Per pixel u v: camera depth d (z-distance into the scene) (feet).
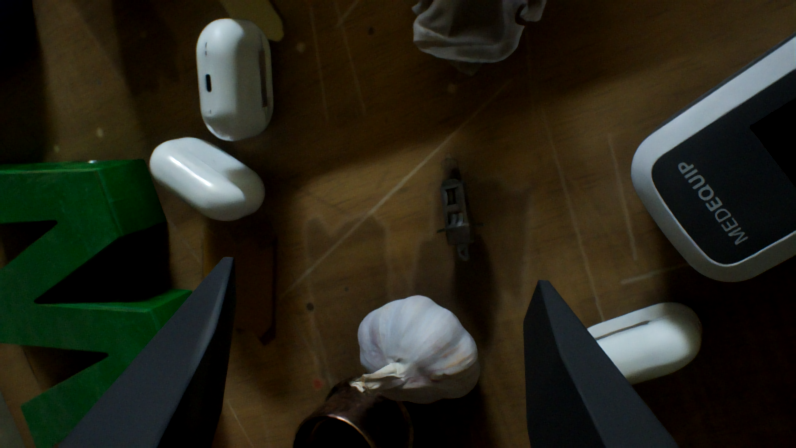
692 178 0.895
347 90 1.270
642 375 1.017
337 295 1.372
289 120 1.331
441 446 1.353
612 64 1.085
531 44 1.126
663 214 0.922
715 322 1.107
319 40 1.271
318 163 1.326
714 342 1.114
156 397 0.278
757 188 0.868
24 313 1.540
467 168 1.213
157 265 1.538
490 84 1.166
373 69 1.242
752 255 0.887
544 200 1.172
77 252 1.437
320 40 1.270
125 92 1.470
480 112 1.183
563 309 0.348
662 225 0.932
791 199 0.856
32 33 1.536
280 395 1.481
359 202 1.310
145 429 0.266
